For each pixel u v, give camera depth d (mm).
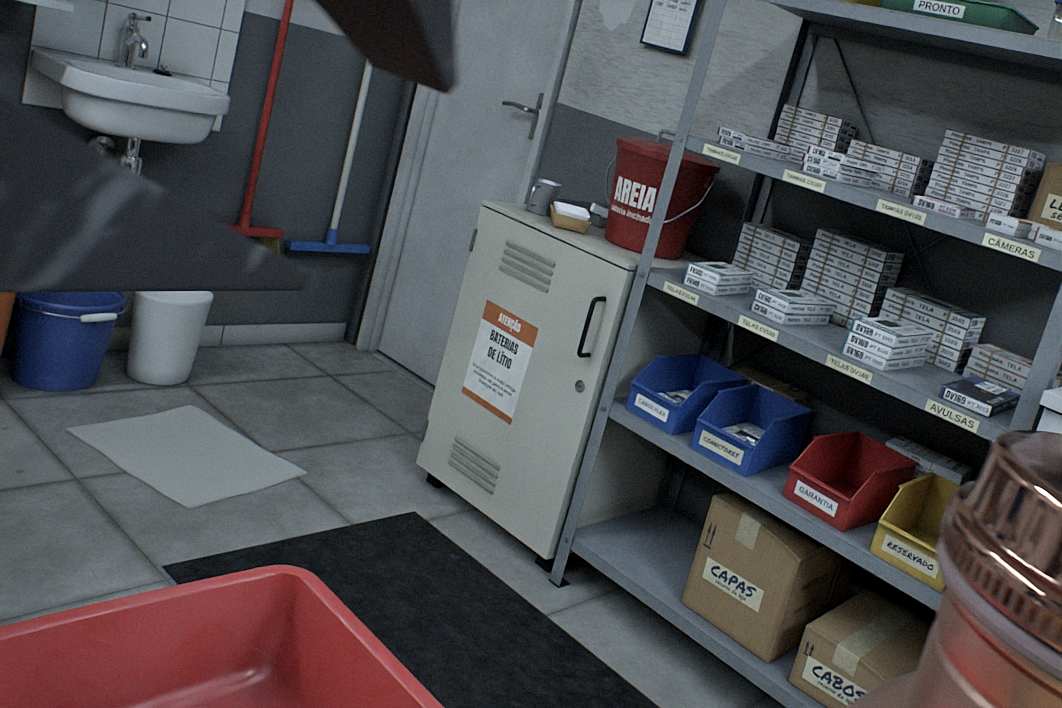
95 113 2402
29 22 2495
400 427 2930
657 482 2573
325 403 2952
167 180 2875
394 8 80
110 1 2604
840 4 1900
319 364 3243
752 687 2133
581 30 2870
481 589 2197
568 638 2109
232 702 415
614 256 2223
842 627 1965
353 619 415
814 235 2370
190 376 2876
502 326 2425
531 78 3079
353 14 85
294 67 3057
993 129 2113
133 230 62
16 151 53
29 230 56
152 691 400
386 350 3485
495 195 3165
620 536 2356
